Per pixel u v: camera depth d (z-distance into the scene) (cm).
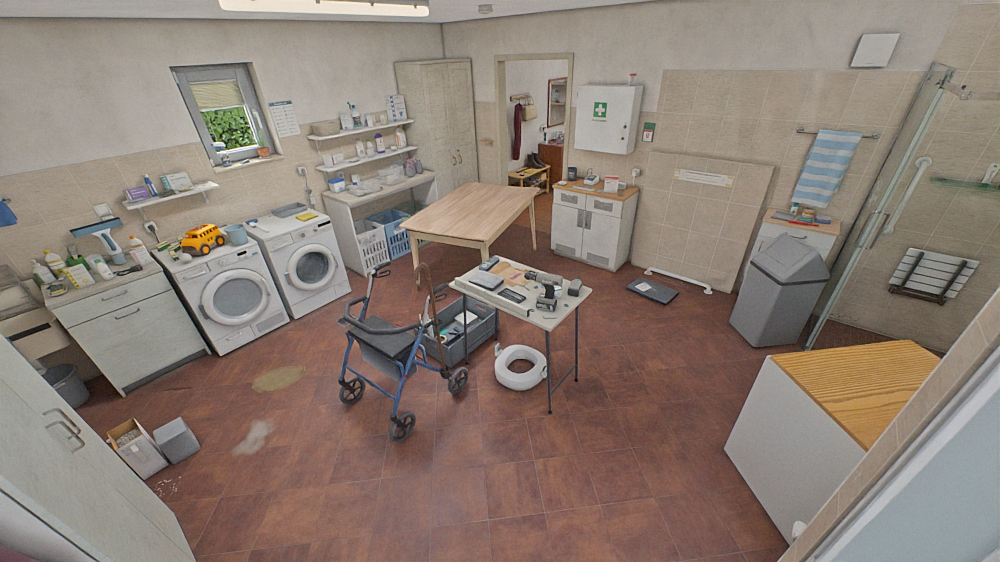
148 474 222.2
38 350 243.3
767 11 265.6
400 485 213.8
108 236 263.1
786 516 180.5
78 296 240.3
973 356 77.0
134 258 267.8
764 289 280.1
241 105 329.7
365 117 396.8
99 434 250.3
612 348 303.6
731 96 300.2
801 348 295.0
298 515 201.6
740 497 200.7
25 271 251.5
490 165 491.8
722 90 302.2
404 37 413.5
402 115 425.7
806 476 167.2
